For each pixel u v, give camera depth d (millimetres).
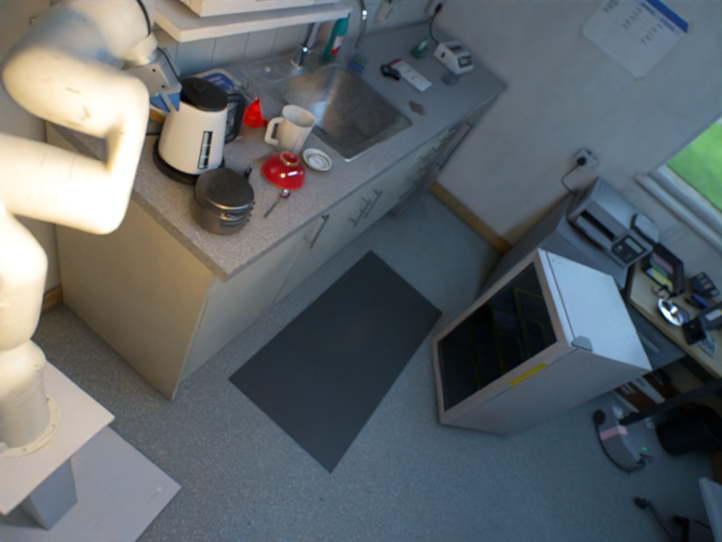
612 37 2334
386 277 2612
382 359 2263
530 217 3071
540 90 2635
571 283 1842
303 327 2157
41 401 729
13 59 461
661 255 2715
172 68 829
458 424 2202
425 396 2260
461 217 3323
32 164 466
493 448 2269
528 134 2797
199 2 780
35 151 473
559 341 1635
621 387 2920
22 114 1068
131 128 514
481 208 3221
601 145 2624
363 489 1847
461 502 2016
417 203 3192
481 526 1994
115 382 1652
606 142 2603
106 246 1295
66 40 500
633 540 2343
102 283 1446
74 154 504
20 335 558
